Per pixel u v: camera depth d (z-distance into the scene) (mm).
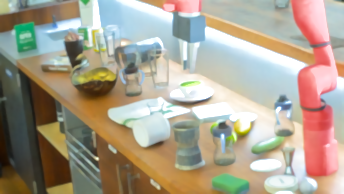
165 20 3957
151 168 2778
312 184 2452
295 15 2503
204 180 2640
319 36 2504
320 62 2550
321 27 2492
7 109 4768
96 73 3676
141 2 4147
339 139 2814
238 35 3276
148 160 2839
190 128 2775
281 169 2664
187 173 2704
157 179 2746
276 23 3267
